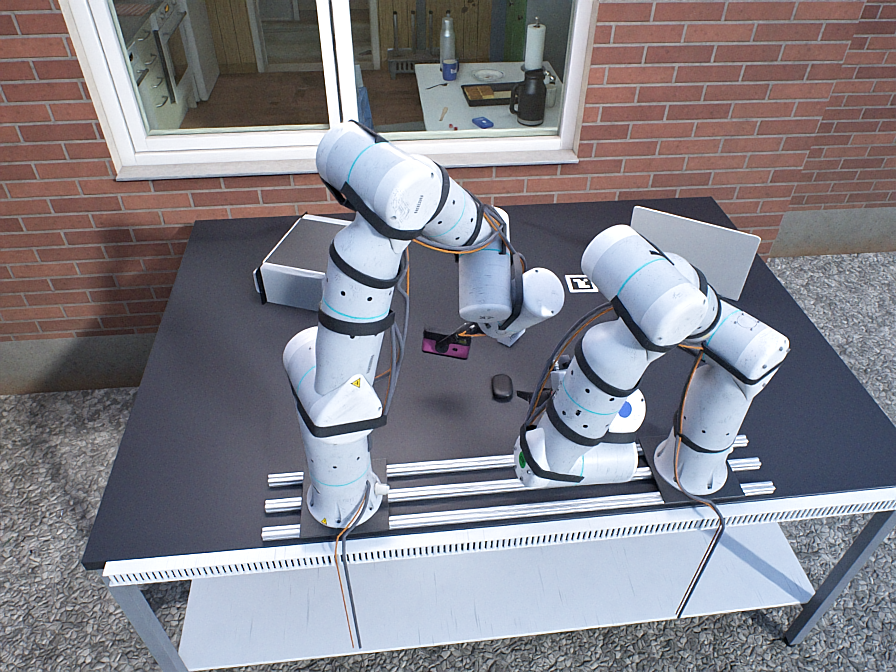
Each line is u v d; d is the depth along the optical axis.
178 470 1.498
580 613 1.919
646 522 1.418
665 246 1.979
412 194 0.889
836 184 3.443
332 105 2.256
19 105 2.068
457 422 1.619
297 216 2.325
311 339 1.166
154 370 1.738
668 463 1.457
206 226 2.268
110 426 2.722
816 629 2.124
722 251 1.899
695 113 2.339
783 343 1.191
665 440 1.540
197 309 1.931
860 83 3.086
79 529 2.359
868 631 2.121
